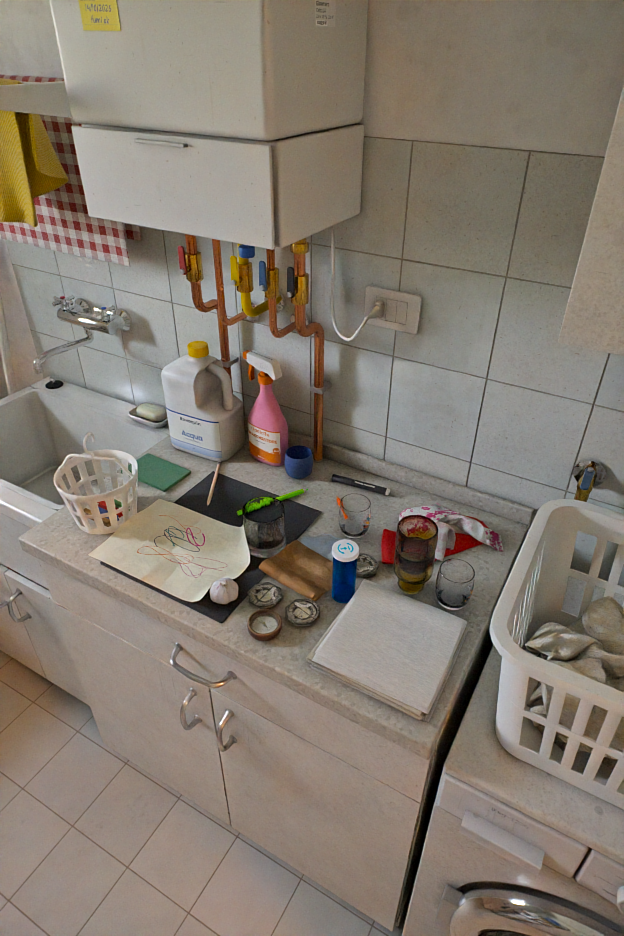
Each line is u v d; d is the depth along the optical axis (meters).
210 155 0.901
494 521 1.299
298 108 0.876
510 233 1.031
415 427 1.328
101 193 1.044
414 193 1.078
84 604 1.299
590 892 0.893
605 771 0.903
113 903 1.488
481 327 1.140
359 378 1.338
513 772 0.904
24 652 1.861
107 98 0.941
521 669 0.760
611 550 1.240
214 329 1.479
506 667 0.825
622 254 0.699
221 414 1.405
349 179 1.067
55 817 1.650
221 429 1.412
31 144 1.187
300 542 1.219
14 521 1.460
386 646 1.004
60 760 1.780
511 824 0.899
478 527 1.240
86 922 1.456
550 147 0.946
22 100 0.995
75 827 1.630
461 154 1.008
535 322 1.085
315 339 1.292
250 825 1.466
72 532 1.253
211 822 1.645
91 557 1.194
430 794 1.122
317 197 0.992
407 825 1.082
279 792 1.285
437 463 1.348
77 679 1.745
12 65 1.389
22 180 1.182
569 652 0.935
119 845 1.595
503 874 0.988
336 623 1.040
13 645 1.880
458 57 0.946
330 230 1.194
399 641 1.012
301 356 1.387
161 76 0.876
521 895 0.972
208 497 1.326
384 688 0.939
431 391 1.263
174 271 1.449
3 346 1.822
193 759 1.435
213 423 1.400
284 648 1.022
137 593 1.118
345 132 1.008
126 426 1.696
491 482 1.302
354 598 1.087
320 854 1.342
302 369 1.404
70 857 1.570
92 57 0.917
